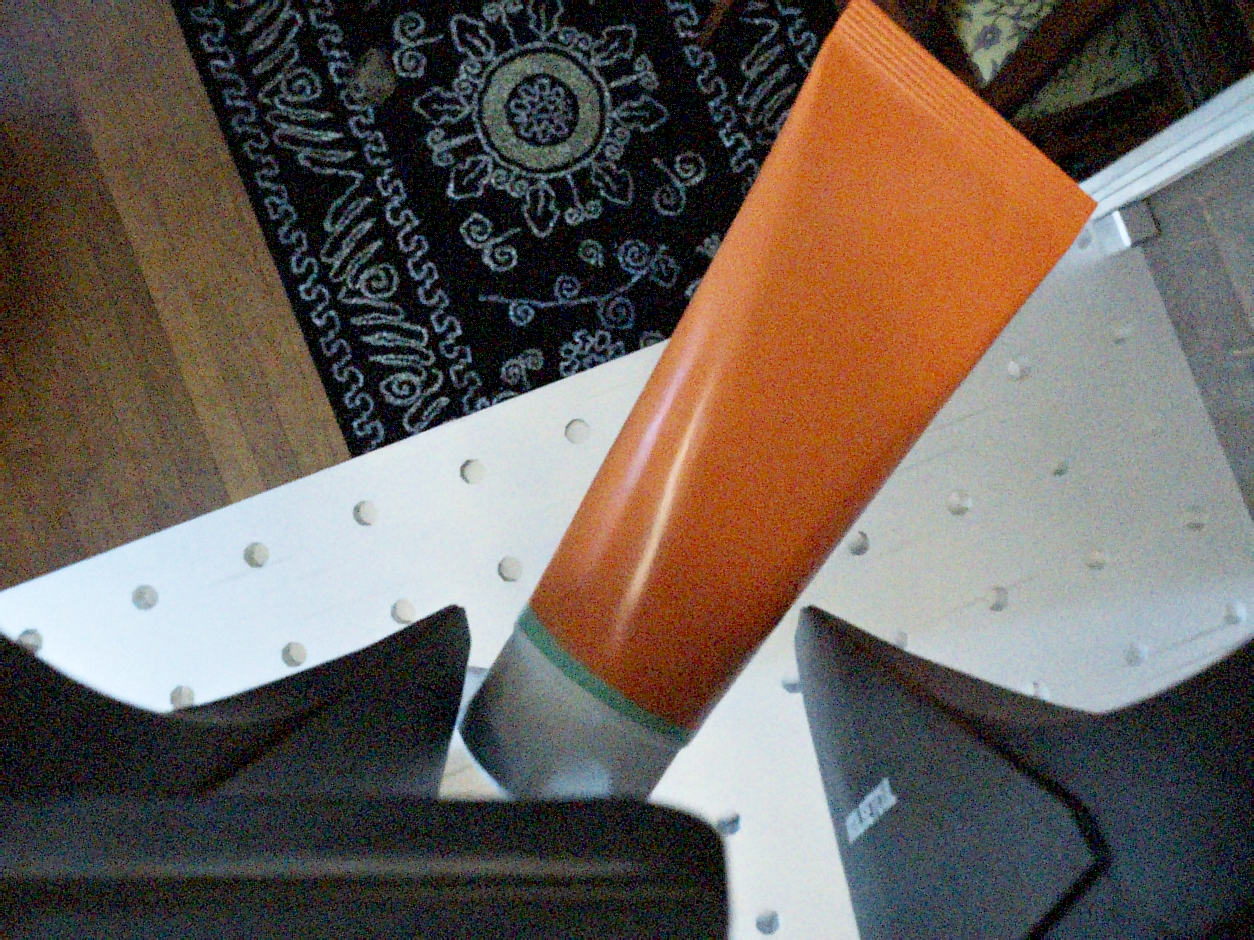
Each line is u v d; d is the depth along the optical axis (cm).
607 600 13.7
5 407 127.0
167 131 129.7
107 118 129.4
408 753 12.0
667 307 131.9
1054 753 6.9
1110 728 6.1
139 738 5.9
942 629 40.8
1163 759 5.5
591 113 132.6
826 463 14.5
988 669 40.9
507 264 131.0
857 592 40.7
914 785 9.8
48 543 126.5
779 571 14.3
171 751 6.3
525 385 130.4
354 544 39.6
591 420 40.4
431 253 130.5
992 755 7.8
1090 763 6.4
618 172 132.4
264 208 129.5
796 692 40.6
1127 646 42.5
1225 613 42.8
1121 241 40.5
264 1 130.8
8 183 128.3
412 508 39.8
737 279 14.2
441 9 132.1
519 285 130.9
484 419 40.2
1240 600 41.6
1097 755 6.3
